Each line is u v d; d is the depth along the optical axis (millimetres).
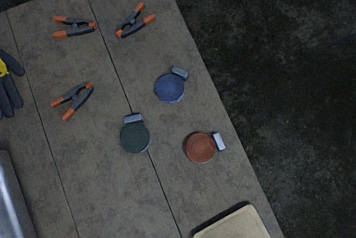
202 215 682
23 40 780
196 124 727
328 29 1640
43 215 687
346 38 1627
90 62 764
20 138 726
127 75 756
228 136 720
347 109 1545
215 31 1648
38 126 731
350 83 1574
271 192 1464
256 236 632
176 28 781
